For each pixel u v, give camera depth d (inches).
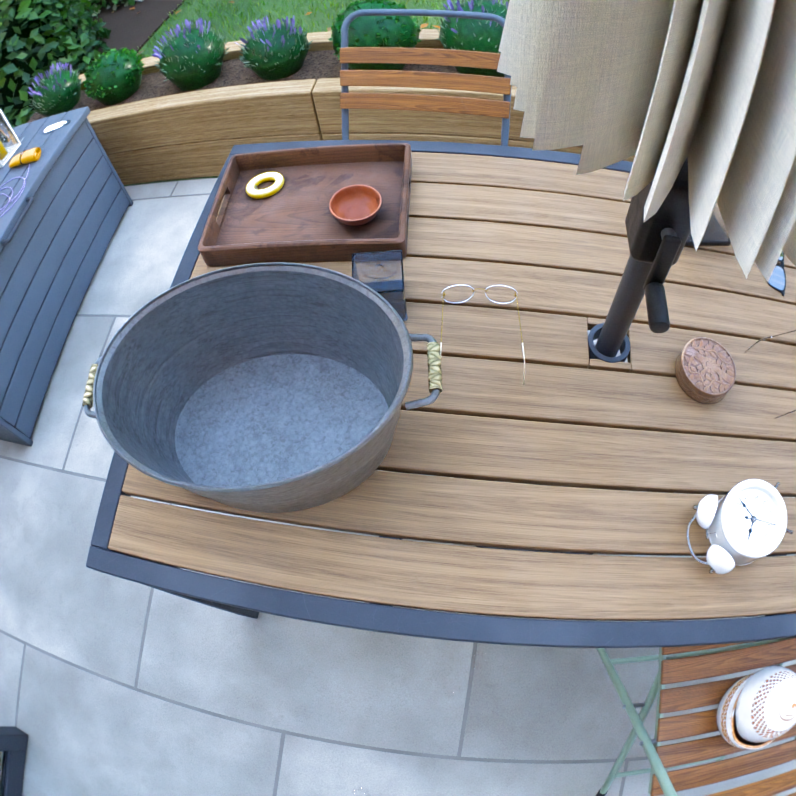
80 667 53.57
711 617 25.01
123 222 83.90
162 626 55.52
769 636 23.76
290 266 28.17
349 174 40.67
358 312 28.69
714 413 30.03
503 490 29.57
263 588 28.39
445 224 37.94
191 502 30.88
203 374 33.50
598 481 29.16
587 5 11.62
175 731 50.04
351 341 31.28
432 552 28.51
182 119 74.38
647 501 28.34
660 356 32.05
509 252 36.39
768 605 24.58
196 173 85.11
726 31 11.25
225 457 31.71
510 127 69.86
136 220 83.60
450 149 41.48
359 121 72.90
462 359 33.20
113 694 52.04
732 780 40.67
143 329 28.51
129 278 77.91
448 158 41.03
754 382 30.59
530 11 13.72
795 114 9.43
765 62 10.27
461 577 27.78
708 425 29.76
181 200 84.20
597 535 27.91
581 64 13.48
